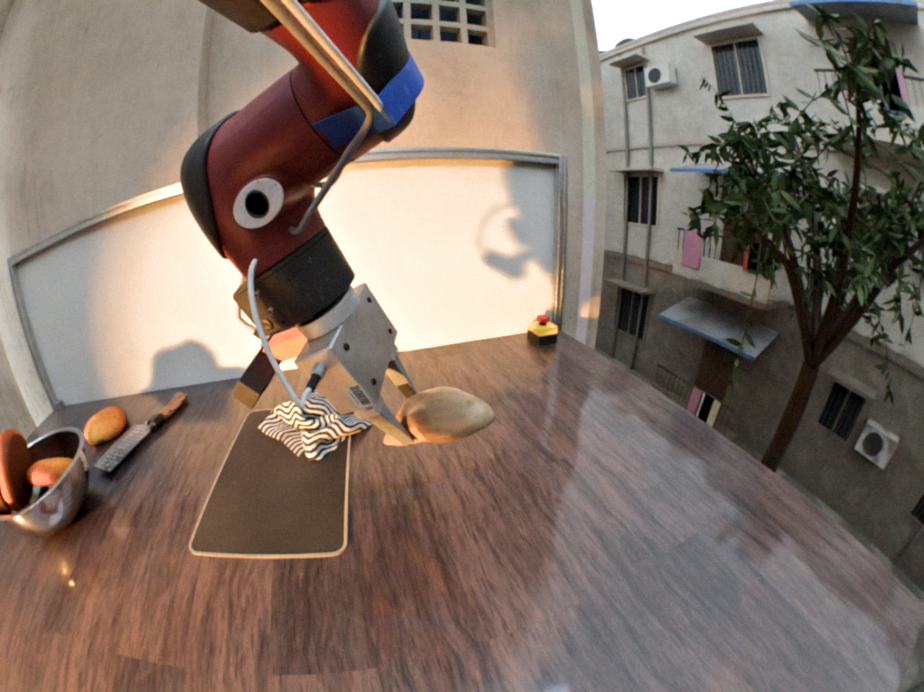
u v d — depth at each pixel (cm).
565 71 94.4
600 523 40.9
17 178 36.9
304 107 15.3
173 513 39.9
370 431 64.2
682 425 58.7
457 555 38.5
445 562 37.5
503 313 104.4
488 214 91.0
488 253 95.5
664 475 47.3
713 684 15.4
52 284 53.2
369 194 79.7
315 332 27.1
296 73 14.5
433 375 85.0
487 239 93.8
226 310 78.7
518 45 86.5
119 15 31.9
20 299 46.5
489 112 95.0
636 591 29.9
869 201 143.5
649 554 34.5
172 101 57.2
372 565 36.9
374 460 56.3
